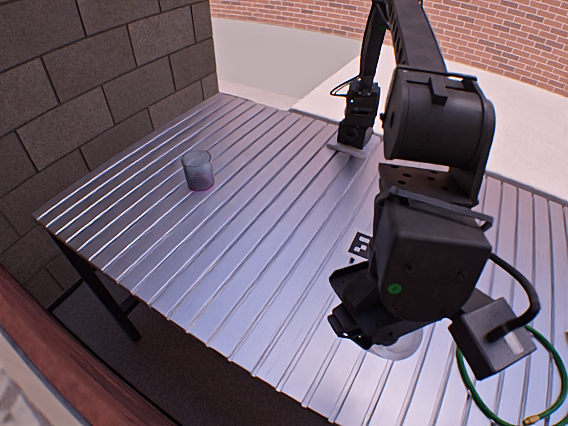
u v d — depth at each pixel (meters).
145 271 0.639
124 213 0.760
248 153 0.935
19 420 0.090
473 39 3.630
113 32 1.181
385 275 0.196
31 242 1.209
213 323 0.565
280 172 0.873
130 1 1.181
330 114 2.715
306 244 0.697
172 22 1.415
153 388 1.172
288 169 0.883
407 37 0.286
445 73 0.221
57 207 0.768
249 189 0.822
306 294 0.624
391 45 4.228
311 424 1.099
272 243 0.698
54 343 0.218
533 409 0.448
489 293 0.624
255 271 0.646
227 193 0.810
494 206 0.794
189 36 1.544
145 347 1.288
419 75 0.242
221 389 1.183
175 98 1.641
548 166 2.292
